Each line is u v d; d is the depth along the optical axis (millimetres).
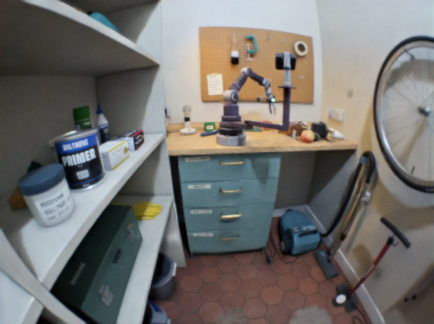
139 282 430
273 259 1181
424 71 316
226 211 1076
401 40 391
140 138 616
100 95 748
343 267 917
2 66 161
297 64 1195
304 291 854
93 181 326
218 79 1234
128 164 455
